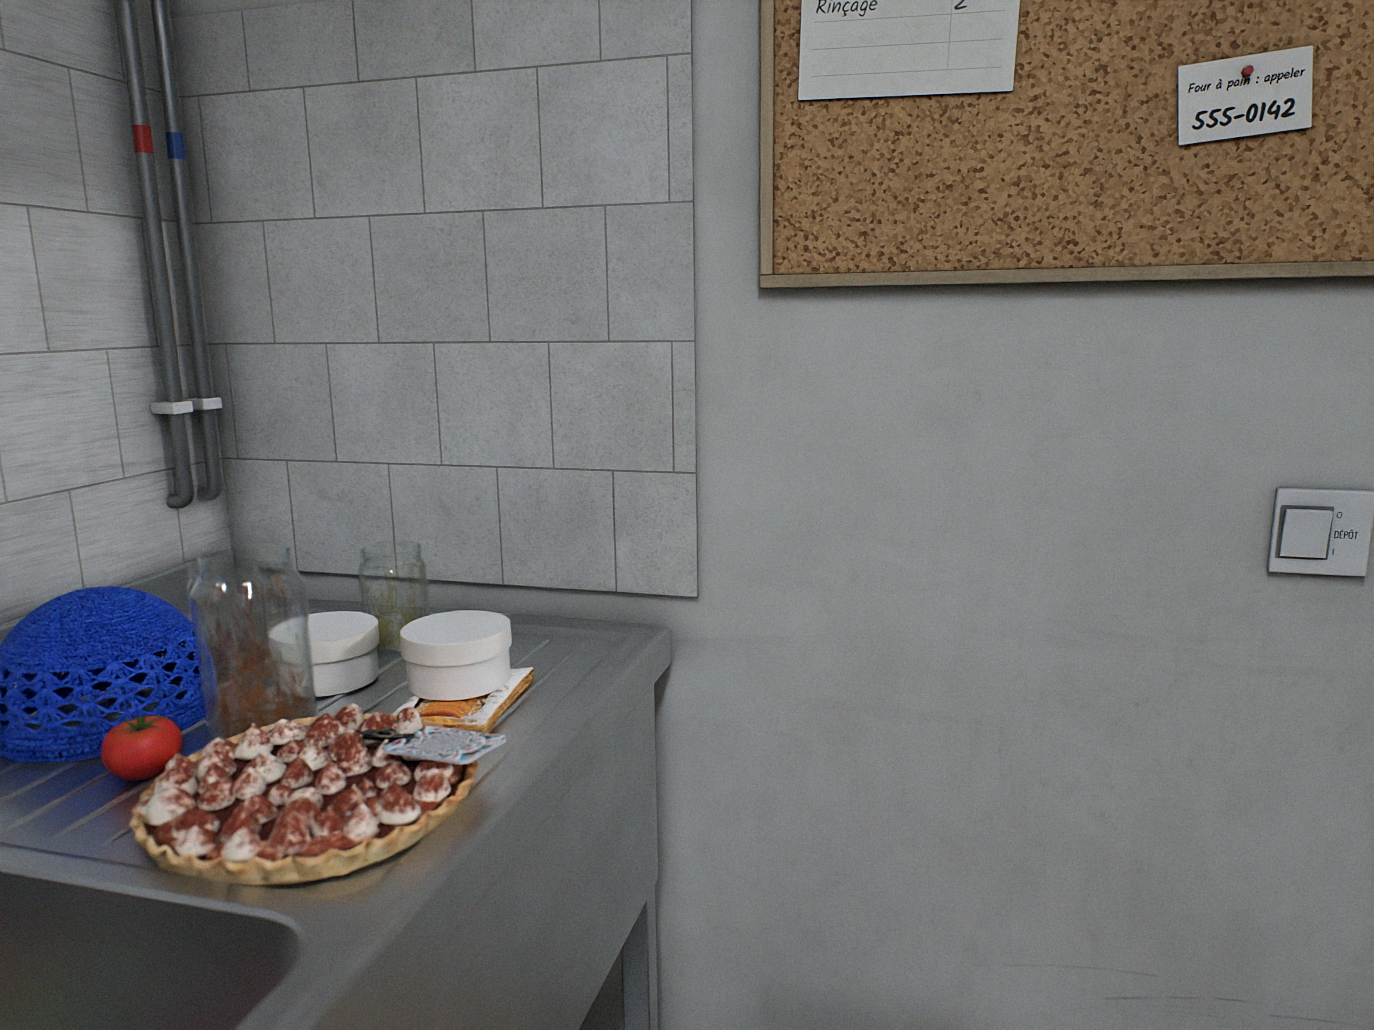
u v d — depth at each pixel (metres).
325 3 1.127
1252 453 0.972
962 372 1.030
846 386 1.065
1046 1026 1.156
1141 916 1.098
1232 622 1.009
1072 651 1.058
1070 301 0.988
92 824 0.731
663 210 1.072
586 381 1.137
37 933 0.665
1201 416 0.977
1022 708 1.086
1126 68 0.923
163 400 1.197
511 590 1.228
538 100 1.084
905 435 1.059
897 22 0.964
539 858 0.814
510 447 1.180
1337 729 1.003
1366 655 0.982
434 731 0.794
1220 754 1.039
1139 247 0.950
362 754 0.767
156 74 1.166
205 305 1.254
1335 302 0.926
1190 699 1.036
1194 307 0.959
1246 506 0.983
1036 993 1.150
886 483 1.075
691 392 1.106
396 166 1.145
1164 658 1.034
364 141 1.149
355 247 1.181
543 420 1.161
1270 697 1.014
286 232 1.201
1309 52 0.879
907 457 1.063
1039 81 0.944
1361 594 0.972
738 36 1.021
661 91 1.046
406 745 0.768
